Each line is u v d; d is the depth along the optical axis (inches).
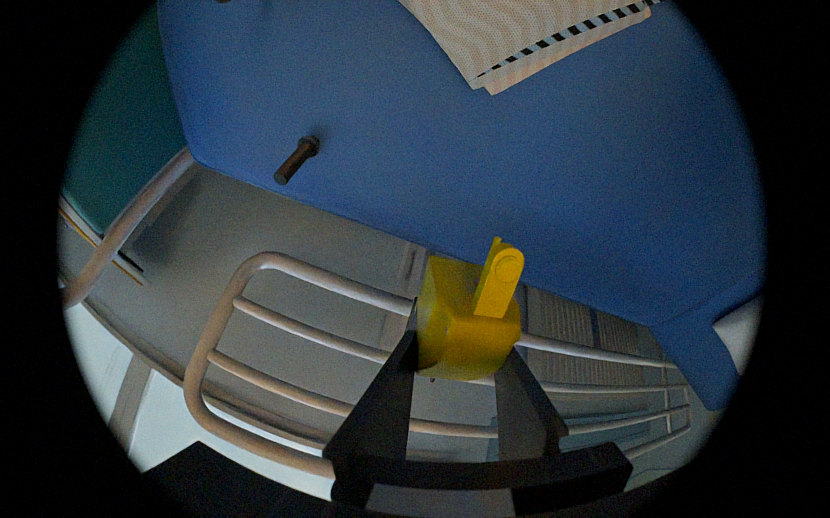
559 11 3.99
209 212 26.84
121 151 6.84
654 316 15.76
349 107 8.19
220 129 9.63
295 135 9.55
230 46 6.18
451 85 6.94
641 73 4.58
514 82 6.28
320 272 12.73
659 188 7.35
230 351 19.79
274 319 10.67
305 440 17.01
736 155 4.42
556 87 6.07
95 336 14.80
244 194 30.29
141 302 17.46
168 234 22.87
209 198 27.86
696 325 13.82
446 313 2.81
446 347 2.75
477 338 2.71
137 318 16.39
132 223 9.03
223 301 9.93
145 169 9.03
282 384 9.18
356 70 6.97
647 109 5.36
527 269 13.88
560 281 14.21
